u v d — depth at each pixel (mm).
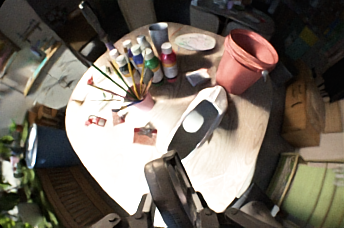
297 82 880
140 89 309
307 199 306
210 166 302
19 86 453
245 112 346
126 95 296
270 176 827
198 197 78
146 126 357
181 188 97
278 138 952
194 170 302
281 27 1699
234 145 315
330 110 420
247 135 320
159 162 86
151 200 69
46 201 299
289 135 822
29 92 529
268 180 816
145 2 939
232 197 259
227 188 272
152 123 359
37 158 368
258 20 589
